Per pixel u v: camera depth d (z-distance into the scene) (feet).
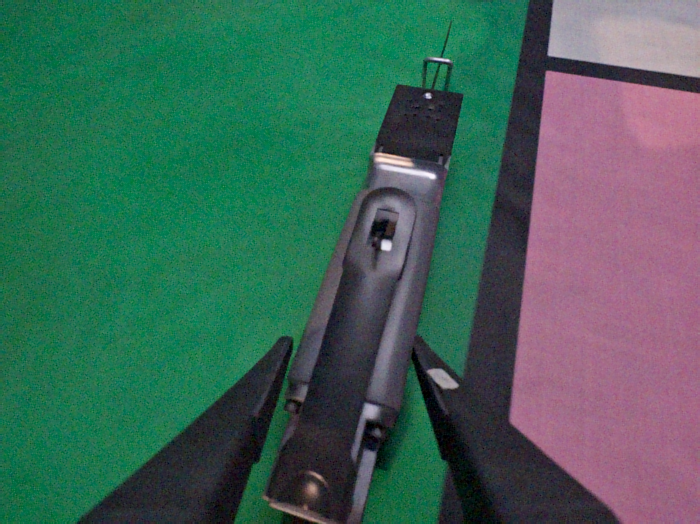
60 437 0.489
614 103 0.824
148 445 0.481
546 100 0.836
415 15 1.051
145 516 0.191
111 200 0.708
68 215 0.690
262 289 0.598
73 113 0.852
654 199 0.677
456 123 0.615
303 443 0.348
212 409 0.294
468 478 0.242
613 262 0.609
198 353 0.544
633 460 0.459
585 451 0.465
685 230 0.639
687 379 0.508
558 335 0.546
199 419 0.280
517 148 0.756
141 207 0.697
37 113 0.855
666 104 0.818
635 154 0.739
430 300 0.581
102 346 0.554
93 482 0.460
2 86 0.916
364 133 0.791
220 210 0.688
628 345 0.535
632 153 0.741
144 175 0.741
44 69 0.951
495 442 0.254
